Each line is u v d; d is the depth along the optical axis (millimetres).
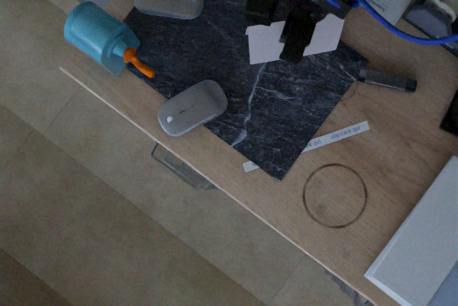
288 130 702
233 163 701
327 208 695
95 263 1541
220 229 1547
